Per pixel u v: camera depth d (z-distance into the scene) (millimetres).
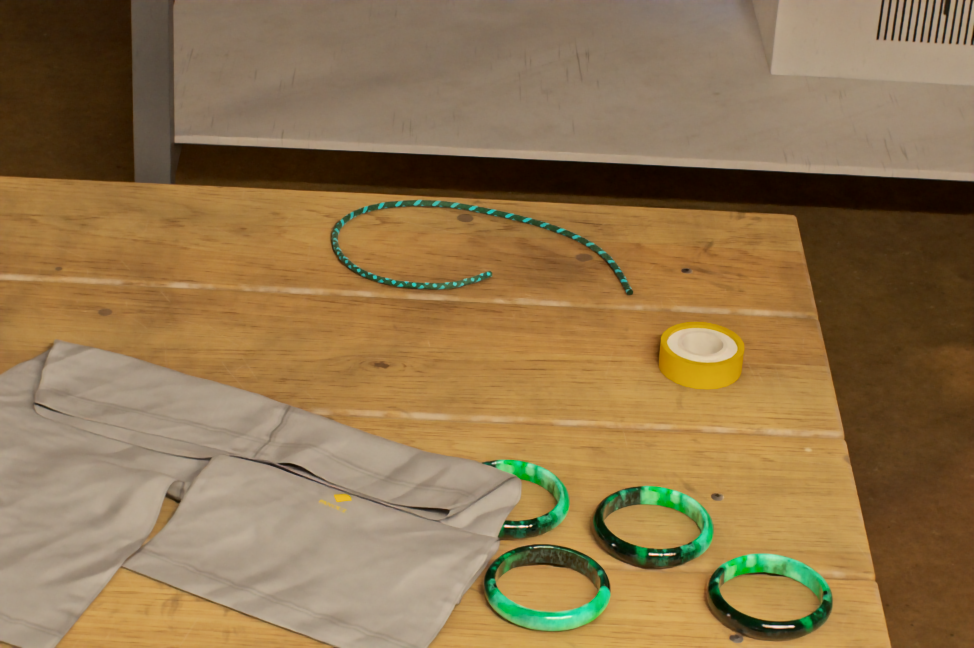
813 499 1381
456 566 1282
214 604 1267
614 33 3348
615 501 1355
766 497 1380
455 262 1592
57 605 1255
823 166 3038
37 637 1231
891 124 3151
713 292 1578
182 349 1481
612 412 1448
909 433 2949
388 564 1287
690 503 1353
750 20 3415
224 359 1474
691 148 3057
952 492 2844
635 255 1614
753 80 3242
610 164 3520
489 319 1532
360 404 1440
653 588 1301
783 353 1517
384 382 1462
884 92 3235
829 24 3222
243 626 1253
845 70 3258
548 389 1466
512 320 1533
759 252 1627
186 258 1577
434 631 1253
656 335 1527
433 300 1550
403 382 1463
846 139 3105
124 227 1608
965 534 2772
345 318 1524
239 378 1457
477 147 3025
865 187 3505
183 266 1568
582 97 3166
